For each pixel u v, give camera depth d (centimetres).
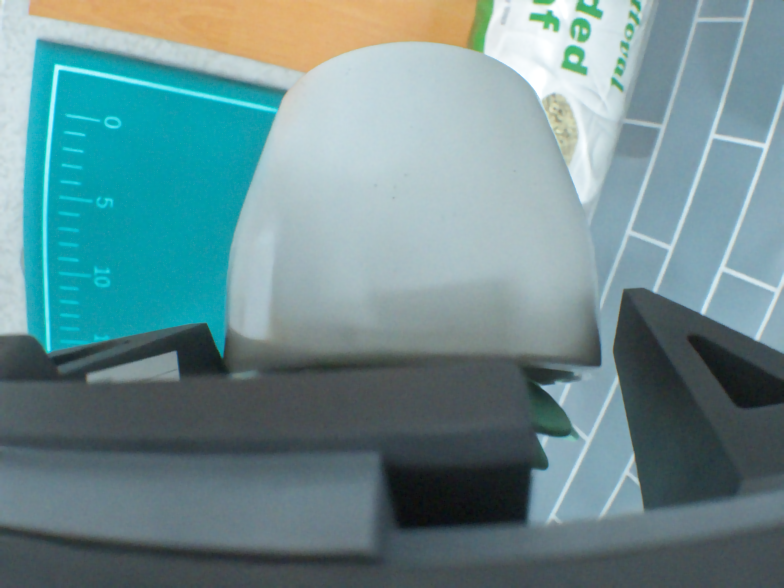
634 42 29.0
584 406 46.0
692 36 37.5
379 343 7.0
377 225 7.4
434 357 7.0
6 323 28.1
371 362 7.1
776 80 31.2
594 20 27.0
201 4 26.3
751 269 32.9
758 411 5.9
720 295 35.0
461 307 7.1
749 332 32.7
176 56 27.0
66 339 30.0
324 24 29.9
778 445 5.4
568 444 47.2
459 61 9.0
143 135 27.7
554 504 48.0
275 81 30.1
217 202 31.3
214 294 33.6
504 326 7.2
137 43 25.8
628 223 43.1
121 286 30.5
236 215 32.2
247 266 8.6
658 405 7.6
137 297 31.2
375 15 31.0
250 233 8.7
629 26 28.0
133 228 29.5
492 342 7.1
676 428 6.9
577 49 27.4
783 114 30.8
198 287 32.9
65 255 28.2
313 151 8.4
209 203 31.1
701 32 36.6
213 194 31.0
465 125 8.2
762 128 32.3
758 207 32.6
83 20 23.9
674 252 38.8
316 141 8.5
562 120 28.8
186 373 8.8
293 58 29.9
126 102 26.6
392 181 7.6
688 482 6.5
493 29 29.8
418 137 7.9
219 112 29.2
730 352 7.0
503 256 7.4
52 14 23.0
